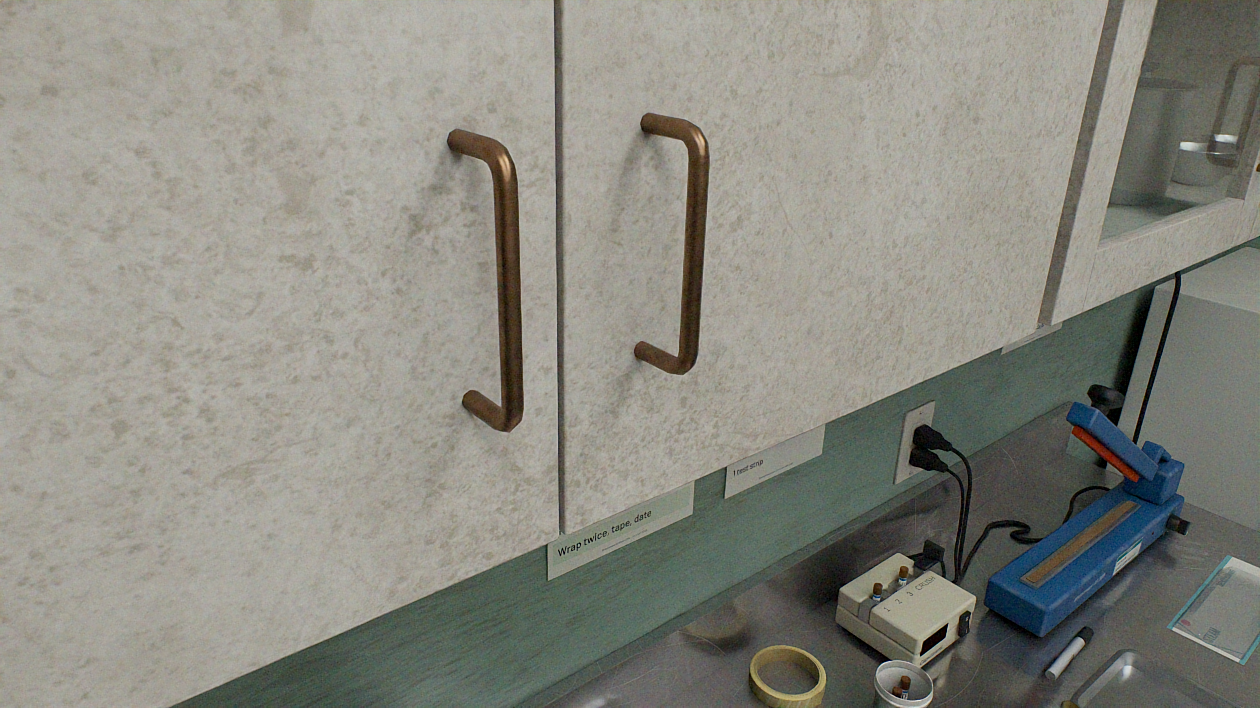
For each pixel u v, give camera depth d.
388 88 0.266
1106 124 0.592
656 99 0.334
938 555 1.143
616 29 0.312
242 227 0.251
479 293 0.310
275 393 0.273
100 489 0.249
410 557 0.328
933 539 1.313
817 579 1.133
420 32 0.266
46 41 0.209
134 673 0.273
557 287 0.338
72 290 0.229
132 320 0.240
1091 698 1.018
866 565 1.210
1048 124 0.539
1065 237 0.616
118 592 0.262
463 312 0.309
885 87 0.423
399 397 0.303
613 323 0.357
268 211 0.254
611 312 0.354
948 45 0.445
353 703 0.730
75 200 0.223
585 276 0.339
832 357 0.468
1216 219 0.802
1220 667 1.075
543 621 0.850
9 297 0.220
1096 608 1.174
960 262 0.524
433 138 0.280
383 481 0.310
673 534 0.938
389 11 0.258
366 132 0.266
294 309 0.269
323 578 0.307
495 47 0.284
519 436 0.344
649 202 0.348
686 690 1.017
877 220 0.454
